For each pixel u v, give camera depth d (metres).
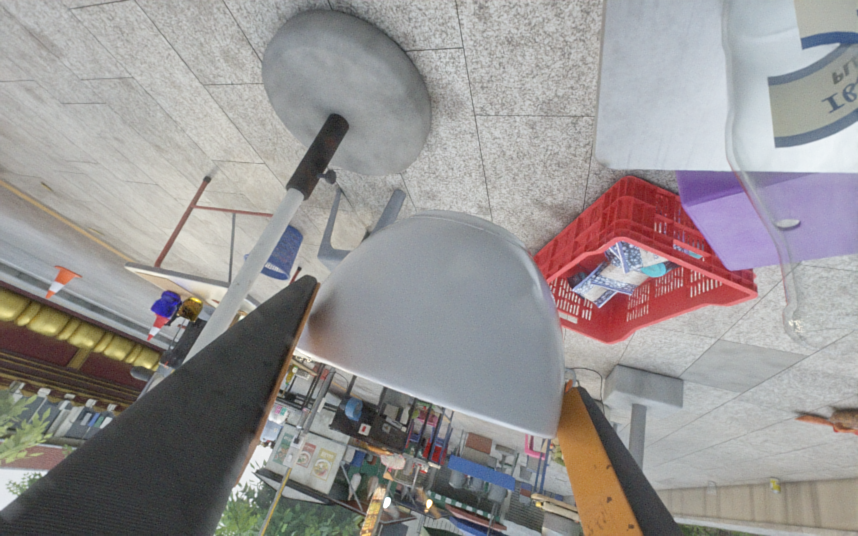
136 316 8.315
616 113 0.330
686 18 0.257
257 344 0.082
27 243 4.760
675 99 0.305
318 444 8.269
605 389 2.383
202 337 0.751
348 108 0.985
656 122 0.326
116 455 0.055
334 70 0.901
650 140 0.342
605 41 0.285
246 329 0.084
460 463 7.131
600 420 0.125
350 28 0.858
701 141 0.328
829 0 0.178
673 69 0.286
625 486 0.107
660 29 0.267
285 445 8.393
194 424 0.063
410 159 1.103
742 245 0.716
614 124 0.339
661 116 0.320
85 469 0.052
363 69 0.876
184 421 0.063
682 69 0.284
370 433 3.043
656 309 1.288
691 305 1.147
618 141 0.353
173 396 0.065
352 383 3.287
